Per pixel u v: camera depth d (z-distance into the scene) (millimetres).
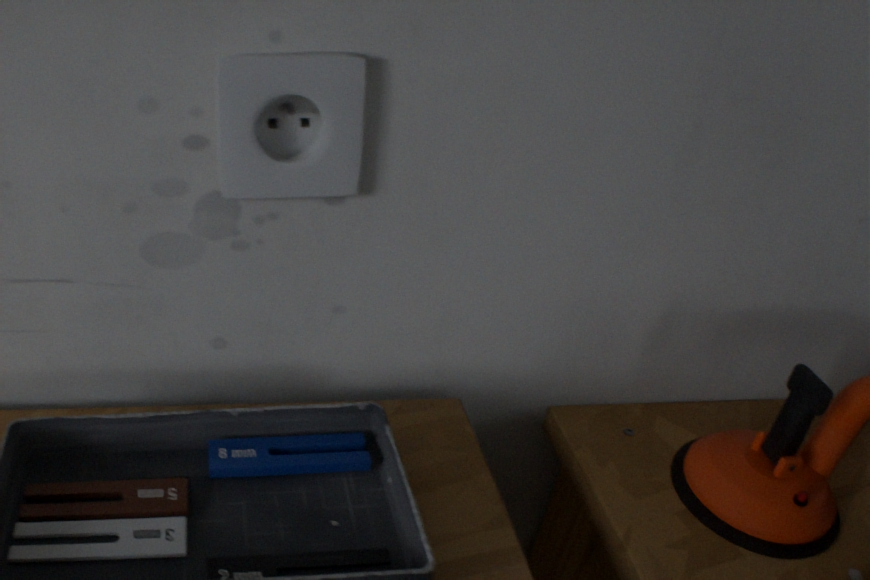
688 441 486
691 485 440
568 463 494
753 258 449
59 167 428
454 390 524
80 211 445
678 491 444
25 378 524
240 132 404
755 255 448
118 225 450
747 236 439
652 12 360
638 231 442
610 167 417
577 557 529
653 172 417
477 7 366
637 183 422
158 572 392
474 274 466
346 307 483
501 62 383
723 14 356
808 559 393
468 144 413
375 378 519
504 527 408
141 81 396
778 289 462
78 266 468
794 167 408
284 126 416
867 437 475
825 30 354
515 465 568
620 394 523
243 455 452
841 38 355
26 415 515
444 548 399
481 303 479
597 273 462
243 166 417
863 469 449
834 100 379
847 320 475
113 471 459
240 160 415
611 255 453
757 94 382
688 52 371
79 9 372
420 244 454
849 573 380
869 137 390
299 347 504
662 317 481
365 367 513
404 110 402
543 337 494
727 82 380
